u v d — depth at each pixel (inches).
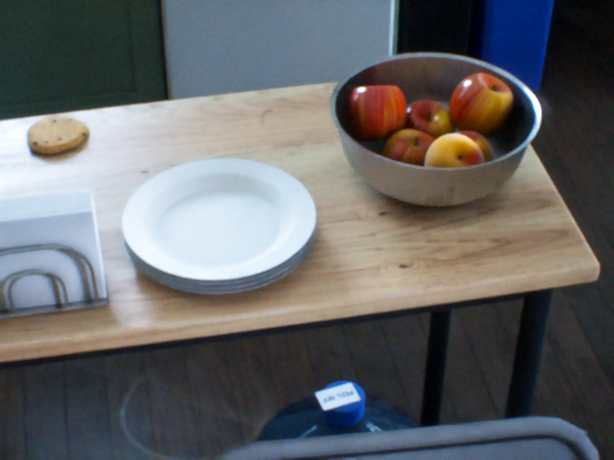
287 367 94.91
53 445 88.44
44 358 52.30
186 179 55.95
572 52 132.48
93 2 106.99
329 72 114.15
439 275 52.61
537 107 55.58
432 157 53.34
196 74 111.44
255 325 51.14
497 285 52.47
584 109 123.46
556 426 50.53
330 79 114.68
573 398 91.94
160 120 62.09
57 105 112.74
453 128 57.38
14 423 90.10
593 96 125.42
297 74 113.60
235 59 111.23
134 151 59.96
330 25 110.87
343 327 98.42
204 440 88.98
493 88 56.61
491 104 55.77
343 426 67.37
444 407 91.45
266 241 53.16
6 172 58.68
